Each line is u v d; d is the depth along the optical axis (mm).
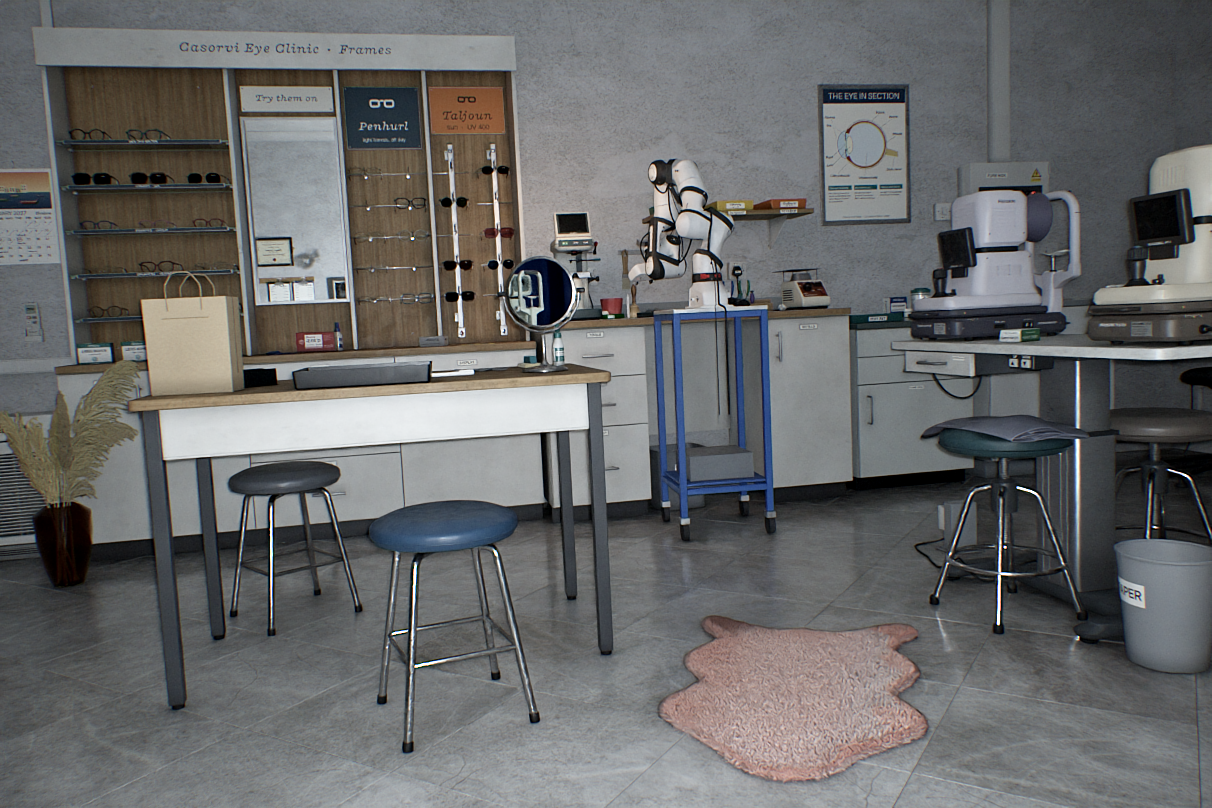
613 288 4531
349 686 2321
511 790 1768
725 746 1856
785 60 4620
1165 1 5031
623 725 2023
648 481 4060
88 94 3956
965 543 3280
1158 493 2741
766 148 4635
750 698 2078
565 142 4426
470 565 3422
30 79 3943
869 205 4767
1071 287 5054
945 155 4839
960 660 2299
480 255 4346
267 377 2488
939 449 4459
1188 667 2157
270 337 4182
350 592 3149
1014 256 2932
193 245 4086
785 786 1733
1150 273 2247
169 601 2206
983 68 4844
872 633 2445
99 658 2626
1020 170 4800
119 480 3728
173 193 4053
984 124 4871
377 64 3940
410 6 4233
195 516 3798
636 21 4451
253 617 2927
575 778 1801
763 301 4371
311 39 3879
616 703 2138
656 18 4470
